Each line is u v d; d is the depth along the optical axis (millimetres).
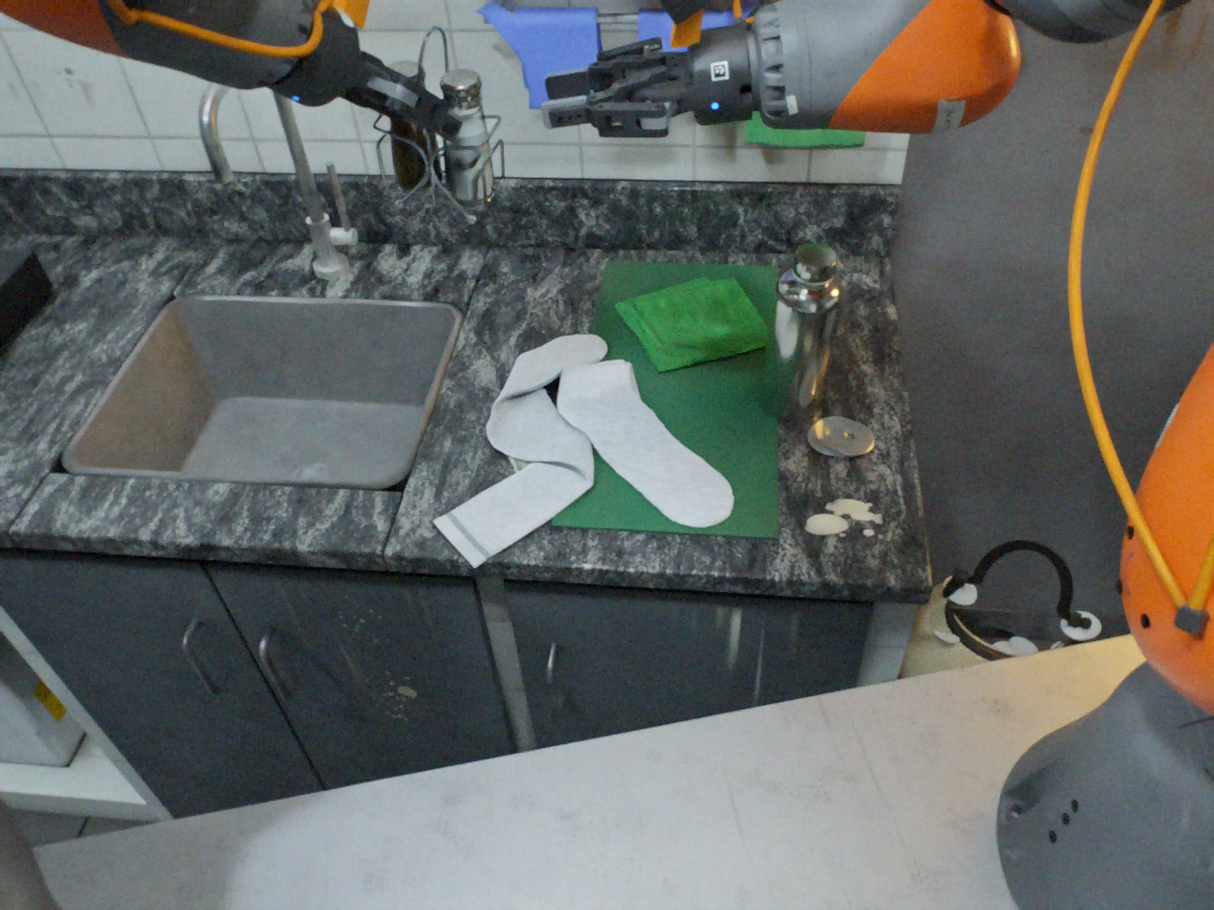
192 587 1147
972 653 1721
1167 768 622
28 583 1180
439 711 1290
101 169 1442
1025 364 1511
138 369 1295
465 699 1261
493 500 1079
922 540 1026
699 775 842
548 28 1142
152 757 1484
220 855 811
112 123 1376
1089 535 1763
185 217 1452
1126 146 1251
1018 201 1321
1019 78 1206
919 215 1352
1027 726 860
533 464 1115
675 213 1359
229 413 1469
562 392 1166
